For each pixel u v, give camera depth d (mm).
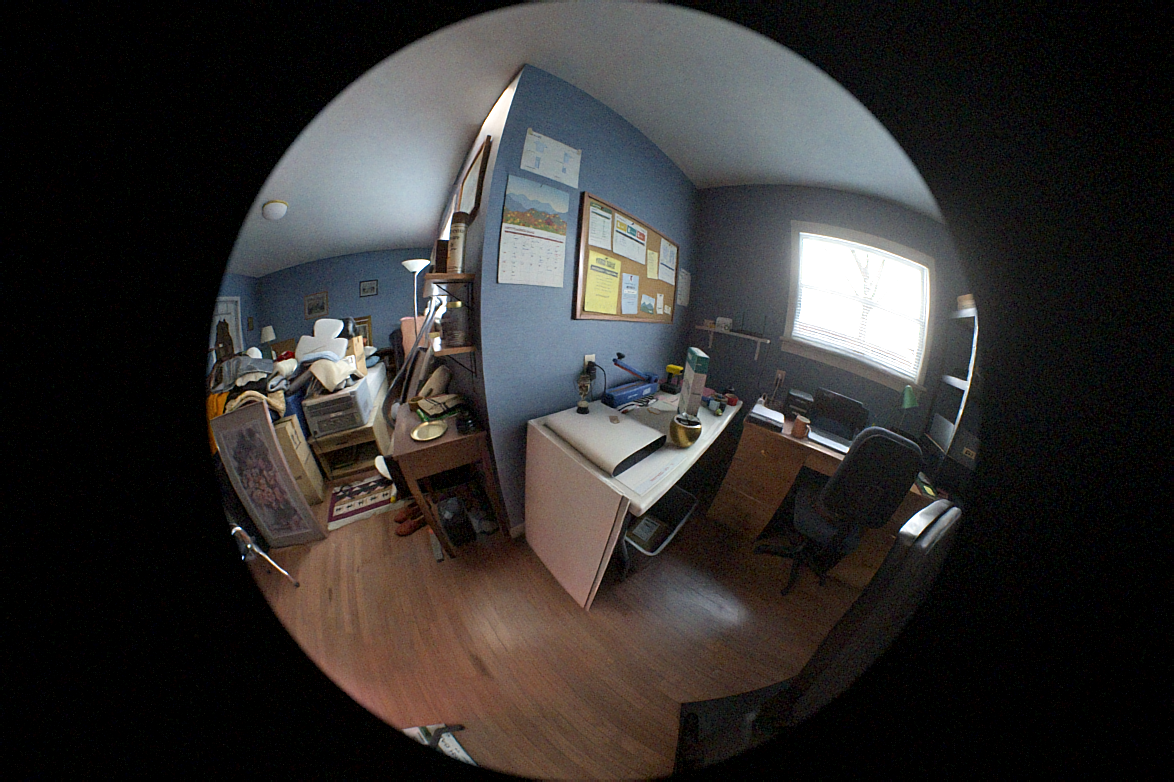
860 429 758
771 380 1355
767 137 495
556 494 767
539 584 825
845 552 437
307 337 903
